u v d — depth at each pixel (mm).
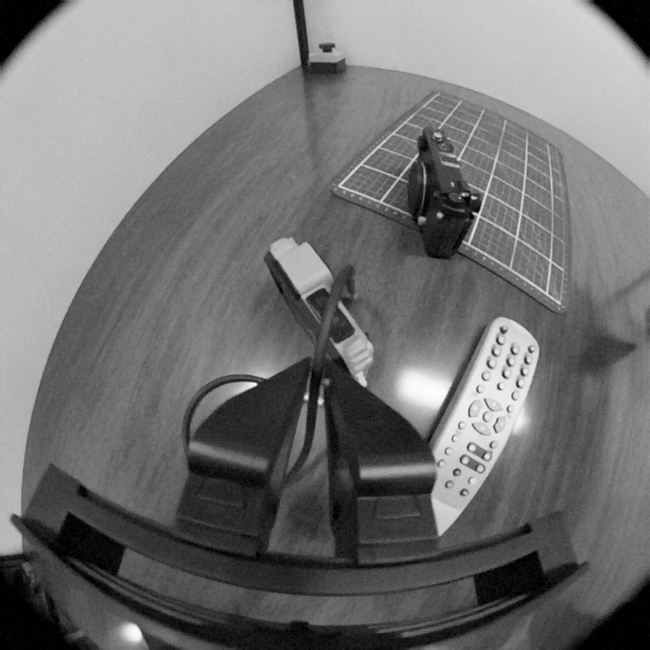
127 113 215
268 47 367
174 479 175
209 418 62
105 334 229
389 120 340
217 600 128
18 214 134
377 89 400
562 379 184
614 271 223
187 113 311
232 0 205
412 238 246
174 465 179
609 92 187
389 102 371
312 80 435
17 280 158
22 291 168
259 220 266
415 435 66
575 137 364
